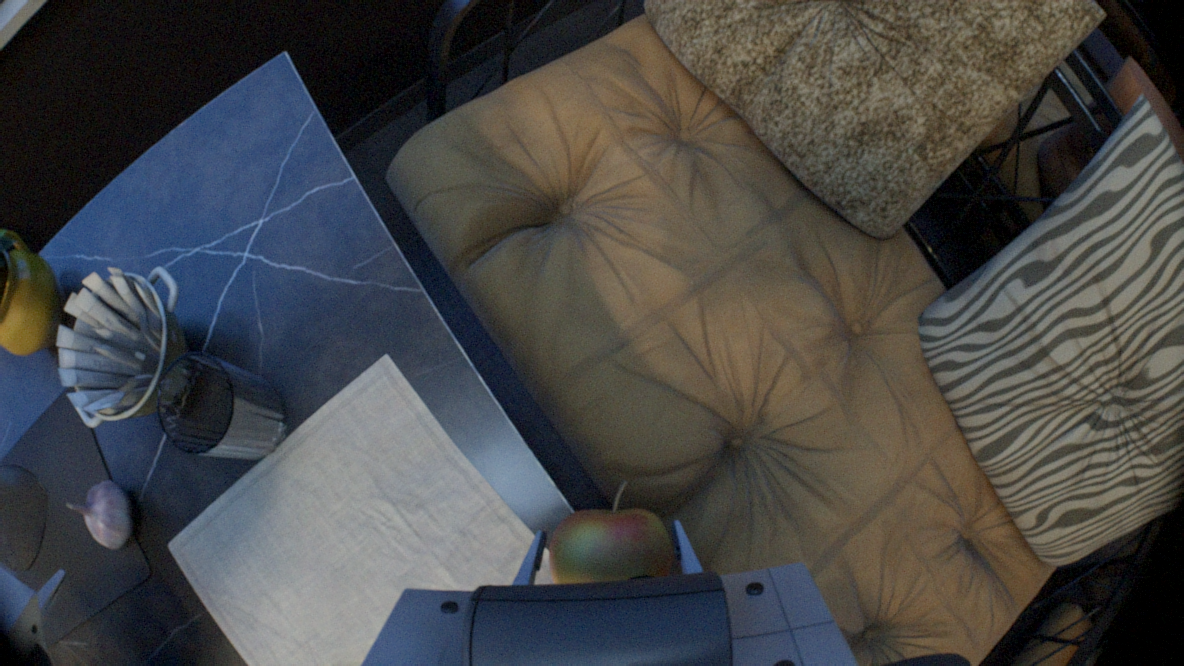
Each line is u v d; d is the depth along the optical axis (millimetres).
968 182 960
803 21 625
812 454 680
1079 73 514
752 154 785
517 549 396
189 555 379
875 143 632
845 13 591
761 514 644
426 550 393
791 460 682
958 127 547
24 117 571
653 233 752
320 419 418
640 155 795
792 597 156
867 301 735
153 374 347
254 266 452
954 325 638
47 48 529
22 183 646
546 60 1396
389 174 855
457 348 437
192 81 825
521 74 1382
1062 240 478
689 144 847
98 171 788
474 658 132
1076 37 391
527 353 730
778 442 701
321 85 1082
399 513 400
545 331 712
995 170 647
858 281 730
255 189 473
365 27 1034
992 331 584
